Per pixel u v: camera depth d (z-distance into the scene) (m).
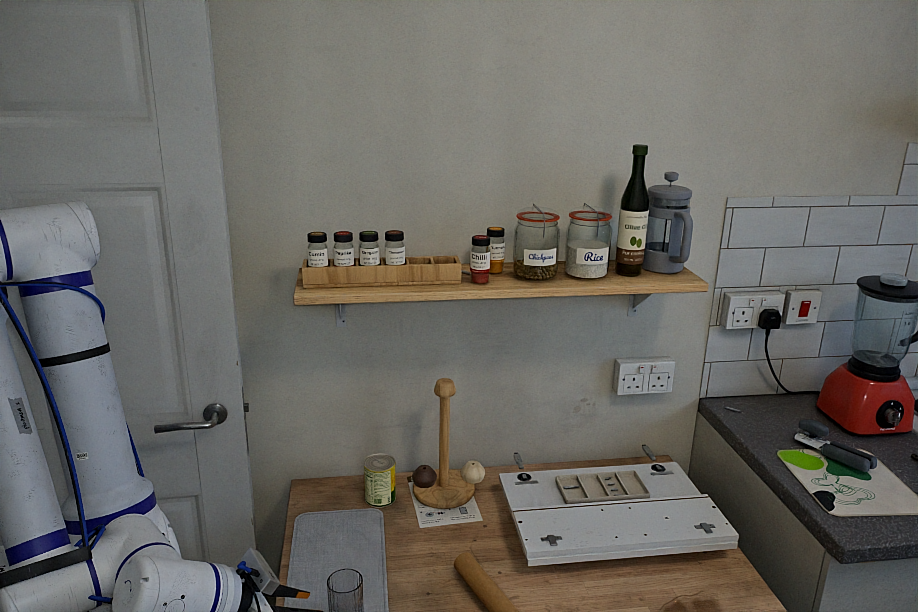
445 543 1.634
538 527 1.584
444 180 1.673
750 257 1.844
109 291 1.525
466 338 1.814
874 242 1.880
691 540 1.558
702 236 1.812
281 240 1.667
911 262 1.915
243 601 1.209
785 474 1.627
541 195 1.718
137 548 1.165
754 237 1.827
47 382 1.183
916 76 1.751
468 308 1.788
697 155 1.739
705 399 1.958
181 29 1.384
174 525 1.734
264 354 1.753
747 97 1.709
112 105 1.411
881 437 1.786
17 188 1.428
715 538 1.565
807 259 1.868
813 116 1.748
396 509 1.747
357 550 1.601
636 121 1.691
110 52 1.378
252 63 1.533
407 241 1.709
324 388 1.805
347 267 1.552
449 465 1.929
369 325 1.766
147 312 1.554
